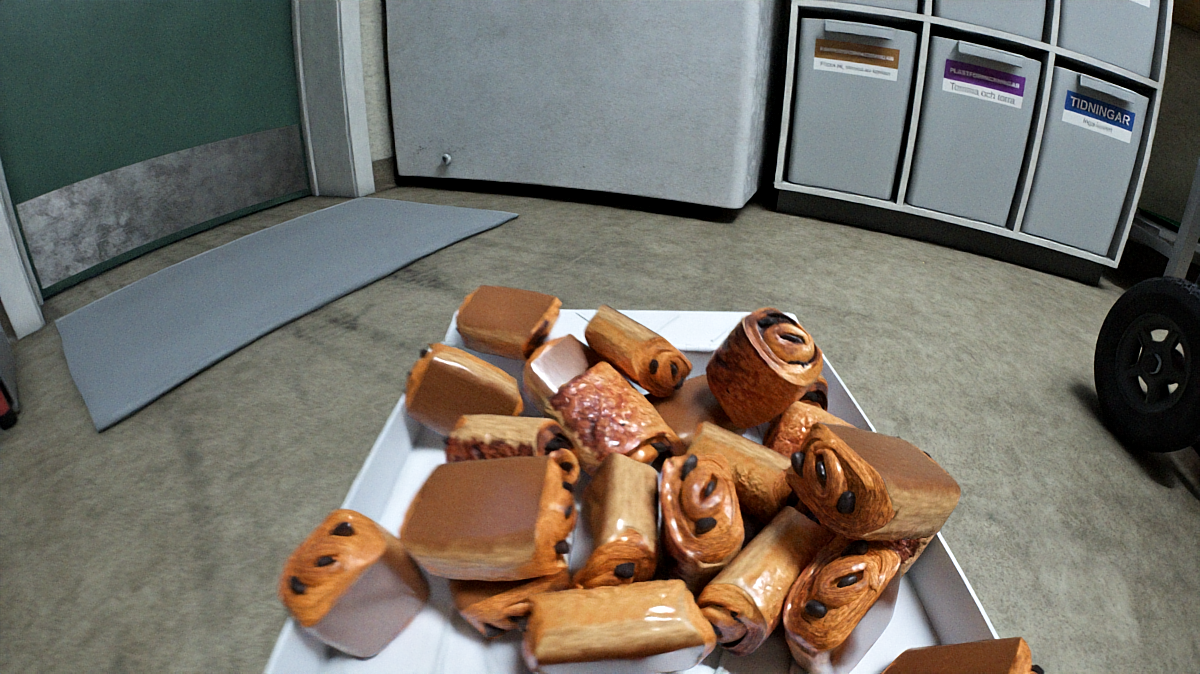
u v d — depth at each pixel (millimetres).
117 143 779
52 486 279
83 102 659
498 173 1250
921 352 573
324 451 391
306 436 406
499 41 1073
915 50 866
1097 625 212
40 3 461
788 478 243
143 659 184
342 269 768
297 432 409
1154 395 342
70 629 176
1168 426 310
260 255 860
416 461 387
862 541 207
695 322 493
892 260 907
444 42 1135
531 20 1015
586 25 972
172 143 924
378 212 1128
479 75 1139
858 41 907
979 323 658
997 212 926
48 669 143
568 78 1049
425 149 1321
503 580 231
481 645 248
